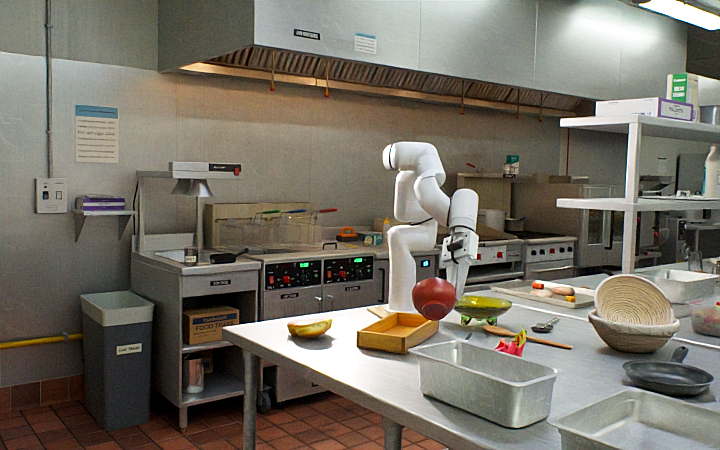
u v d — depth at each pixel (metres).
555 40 4.525
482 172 5.546
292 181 4.723
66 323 3.817
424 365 1.458
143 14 3.978
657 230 6.617
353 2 3.422
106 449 3.202
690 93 2.530
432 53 3.802
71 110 3.754
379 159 5.220
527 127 6.367
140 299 3.691
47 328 3.754
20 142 3.601
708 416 1.245
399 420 1.399
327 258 3.866
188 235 4.109
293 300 3.734
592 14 4.787
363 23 3.472
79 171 3.804
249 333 2.003
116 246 3.967
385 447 1.517
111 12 3.860
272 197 4.627
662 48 5.443
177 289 3.352
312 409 3.806
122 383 3.444
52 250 3.742
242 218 4.198
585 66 4.770
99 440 3.305
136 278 3.840
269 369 3.817
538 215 5.784
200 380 3.552
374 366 1.689
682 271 2.901
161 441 3.314
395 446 1.506
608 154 7.305
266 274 3.612
